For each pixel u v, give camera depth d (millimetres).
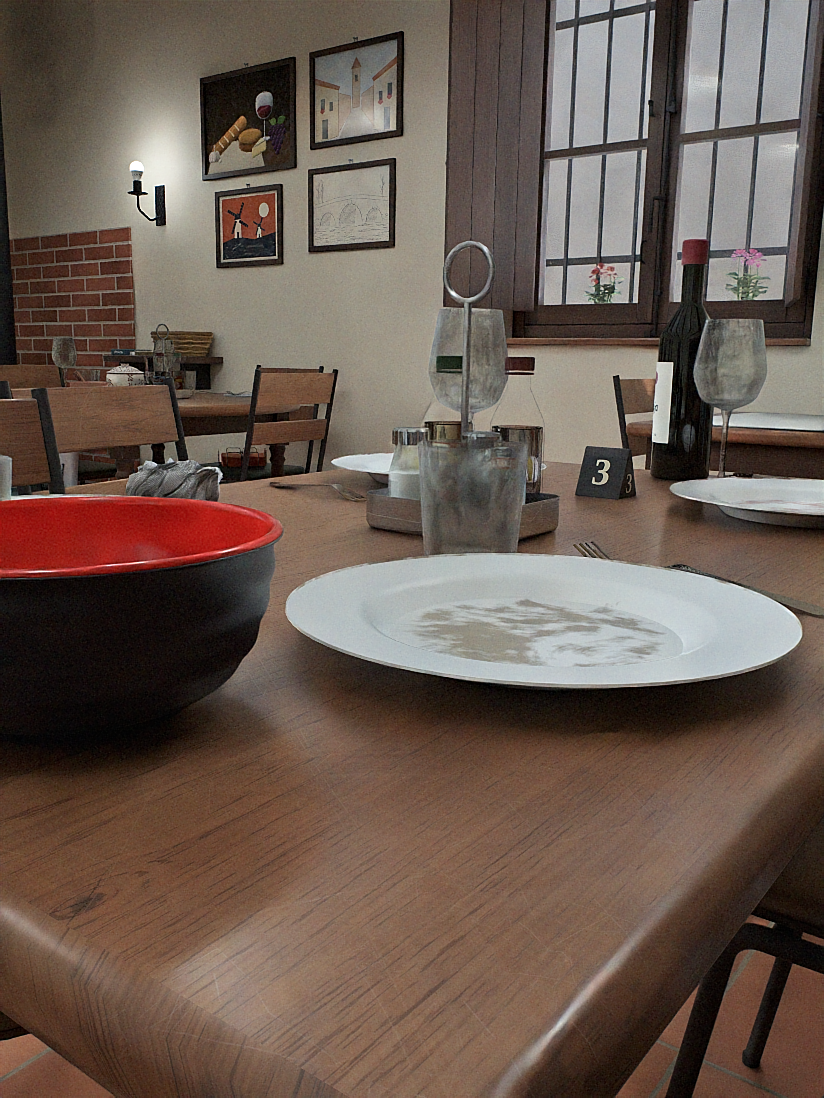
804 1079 1249
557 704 438
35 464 1099
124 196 4706
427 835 316
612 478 1089
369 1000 235
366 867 296
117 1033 235
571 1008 234
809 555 784
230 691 449
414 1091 206
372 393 3960
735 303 3132
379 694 448
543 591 611
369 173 3797
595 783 357
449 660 438
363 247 3859
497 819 328
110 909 272
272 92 4035
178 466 948
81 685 351
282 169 4065
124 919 267
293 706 431
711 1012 824
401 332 3827
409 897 280
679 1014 1369
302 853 304
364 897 280
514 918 270
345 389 4043
